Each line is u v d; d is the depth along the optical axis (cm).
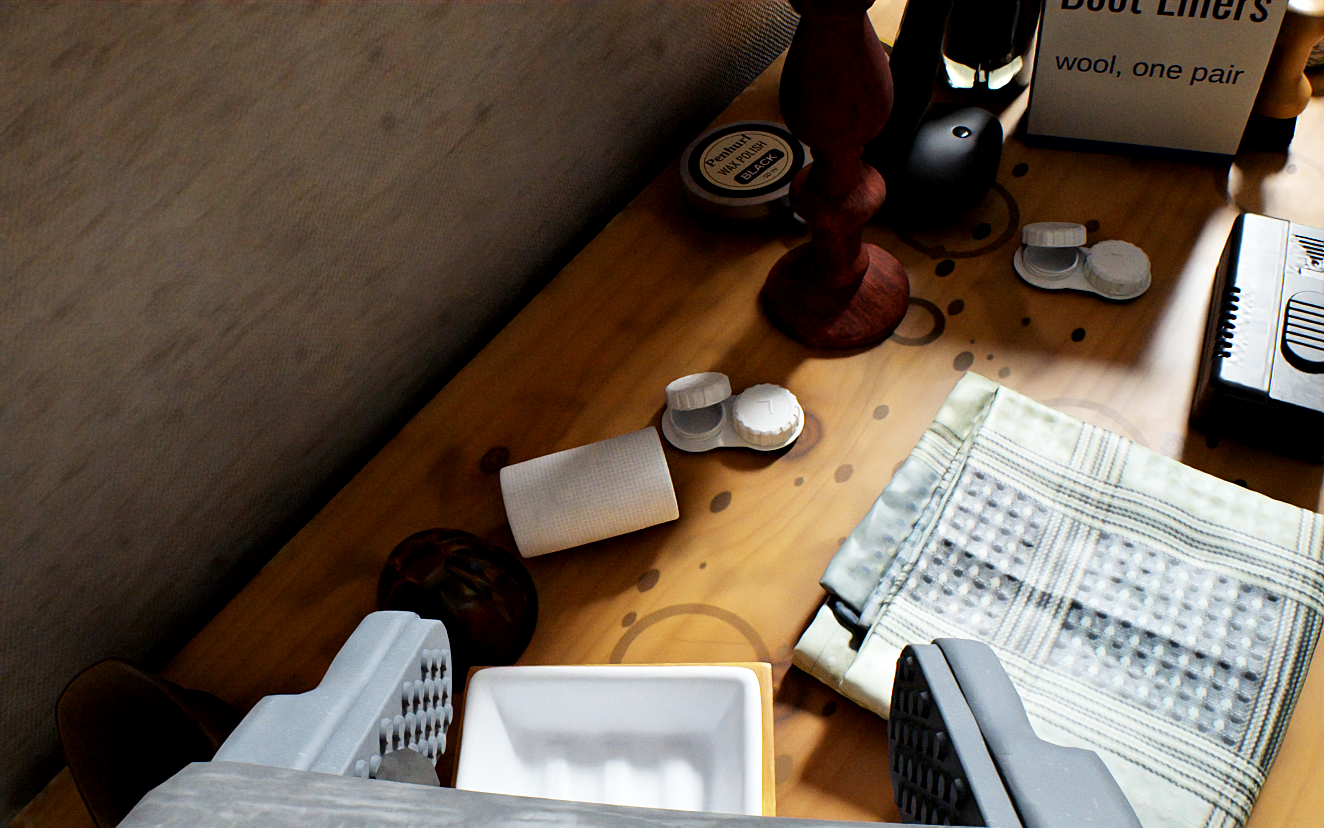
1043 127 48.3
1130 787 29.3
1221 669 30.4
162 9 35.1
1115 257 42.4
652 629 41.9
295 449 51.8
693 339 50.1
